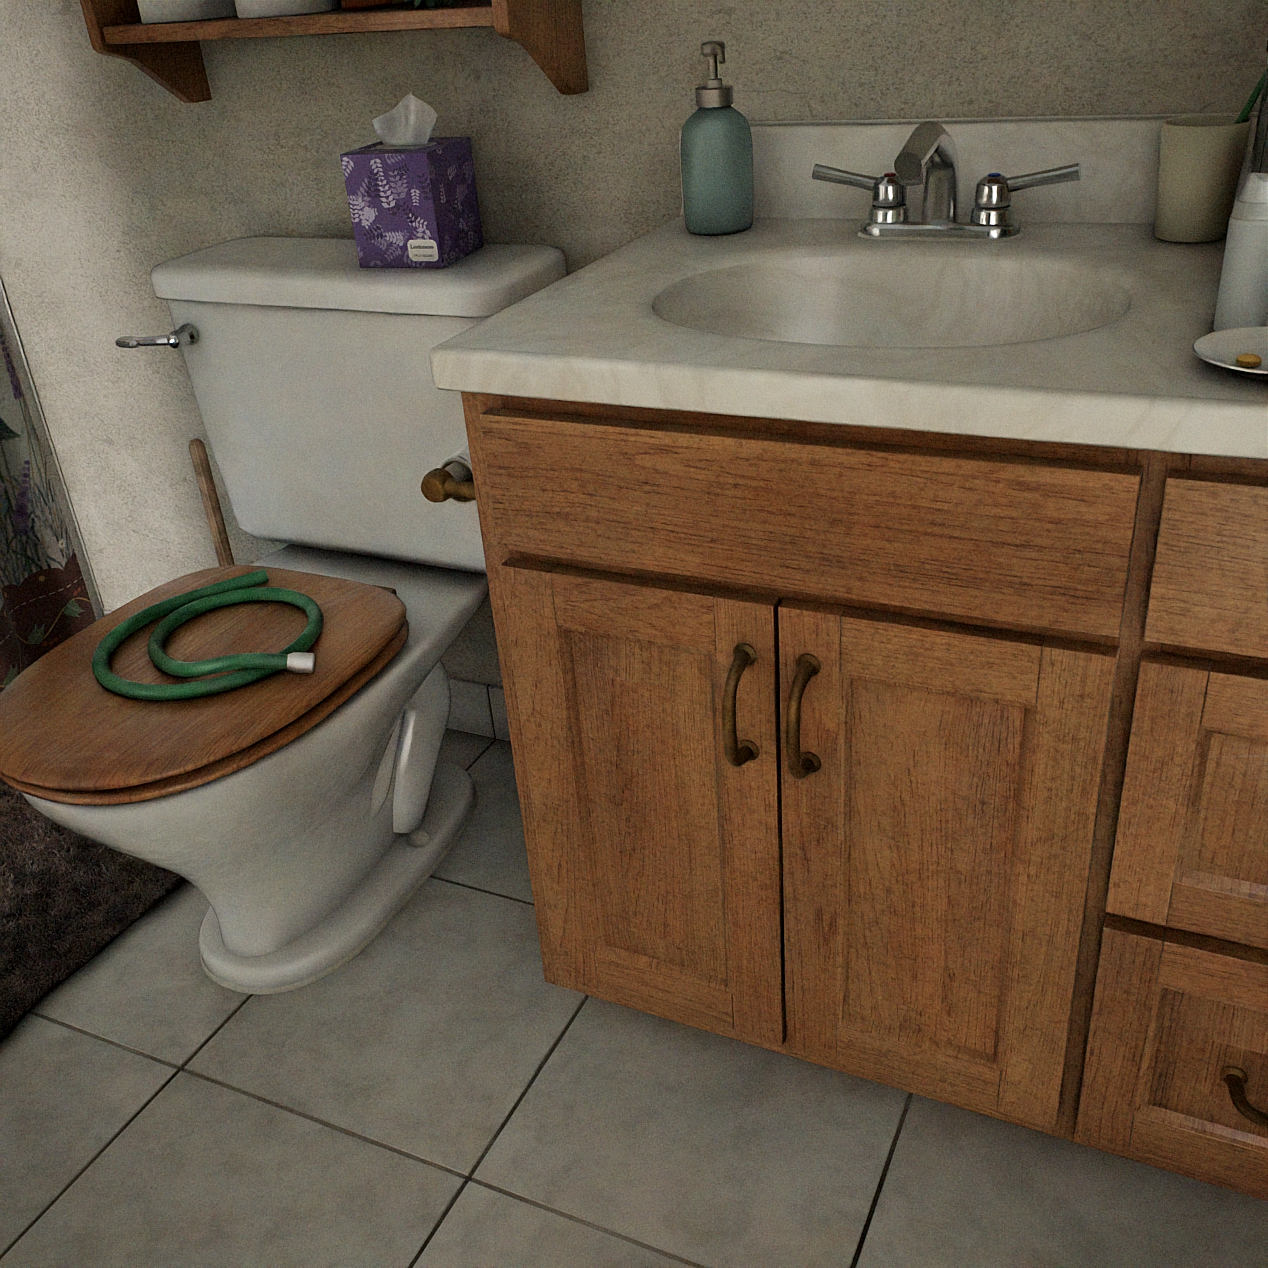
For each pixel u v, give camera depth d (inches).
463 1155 52.20
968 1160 50.28
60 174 73.06
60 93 70.29
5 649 80.44
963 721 39.12
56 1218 51.04
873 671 39.44
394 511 63.69
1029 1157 50.21
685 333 40.35
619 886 49.22
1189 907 38.56
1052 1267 46.16
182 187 69.71
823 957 46.11
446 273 56.60
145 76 67.30
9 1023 59.68
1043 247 46.76
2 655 80.22
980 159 50.66
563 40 54.55
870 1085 53.81
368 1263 48.24
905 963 44.60
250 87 64.82
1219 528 32.86
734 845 45.40
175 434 79.04
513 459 41.57
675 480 39.26
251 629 57.44
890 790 41.40
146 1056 58.30
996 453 35.25
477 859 68.93
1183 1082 41.96
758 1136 51.96
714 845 46.26
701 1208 49.25
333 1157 52.58
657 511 40.09
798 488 37.56
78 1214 51.12
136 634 57.85
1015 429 33.57
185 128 67.76
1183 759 36.34
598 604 42.90
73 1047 59.06
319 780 55.79
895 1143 51.26
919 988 44.87
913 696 39.59
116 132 69.88
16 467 81.56
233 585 60.61
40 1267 49.17
